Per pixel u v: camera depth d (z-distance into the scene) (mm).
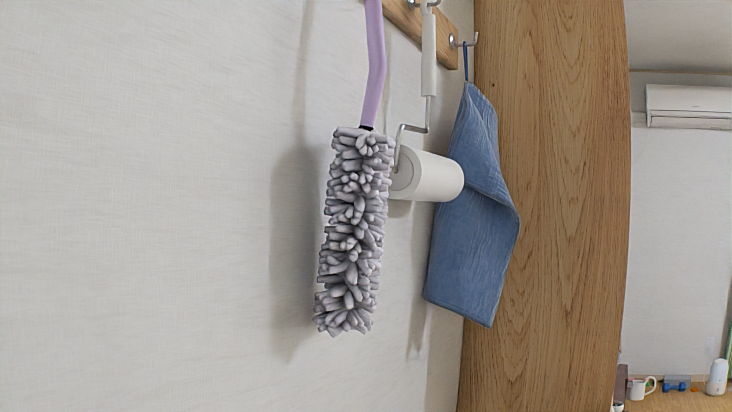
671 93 3804
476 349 982
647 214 4045
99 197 300
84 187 290
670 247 3944
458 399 988
